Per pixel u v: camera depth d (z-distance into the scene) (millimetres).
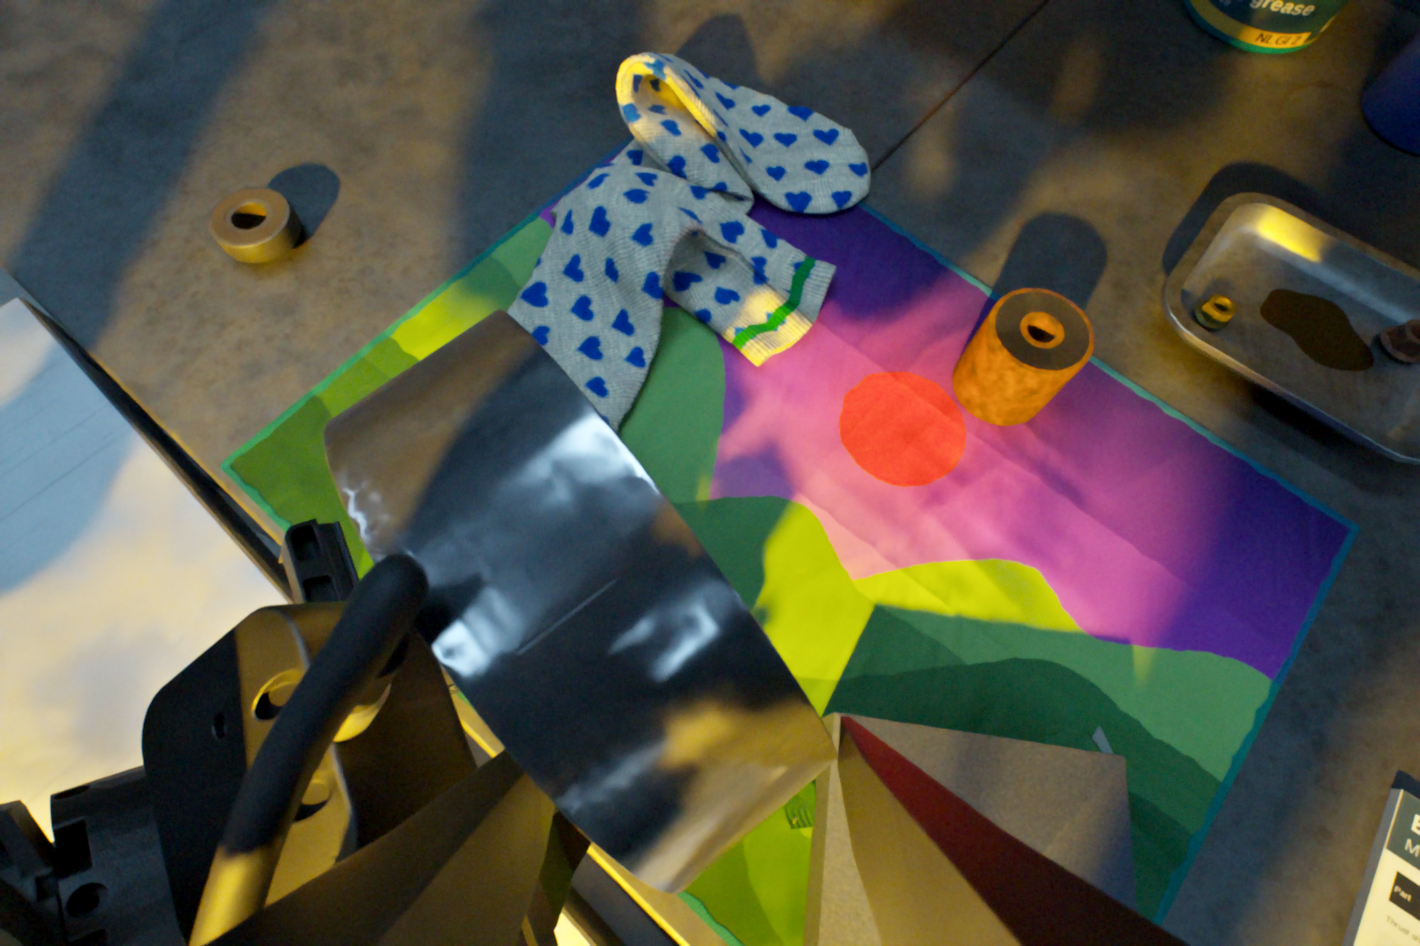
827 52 429
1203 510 318
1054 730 279
